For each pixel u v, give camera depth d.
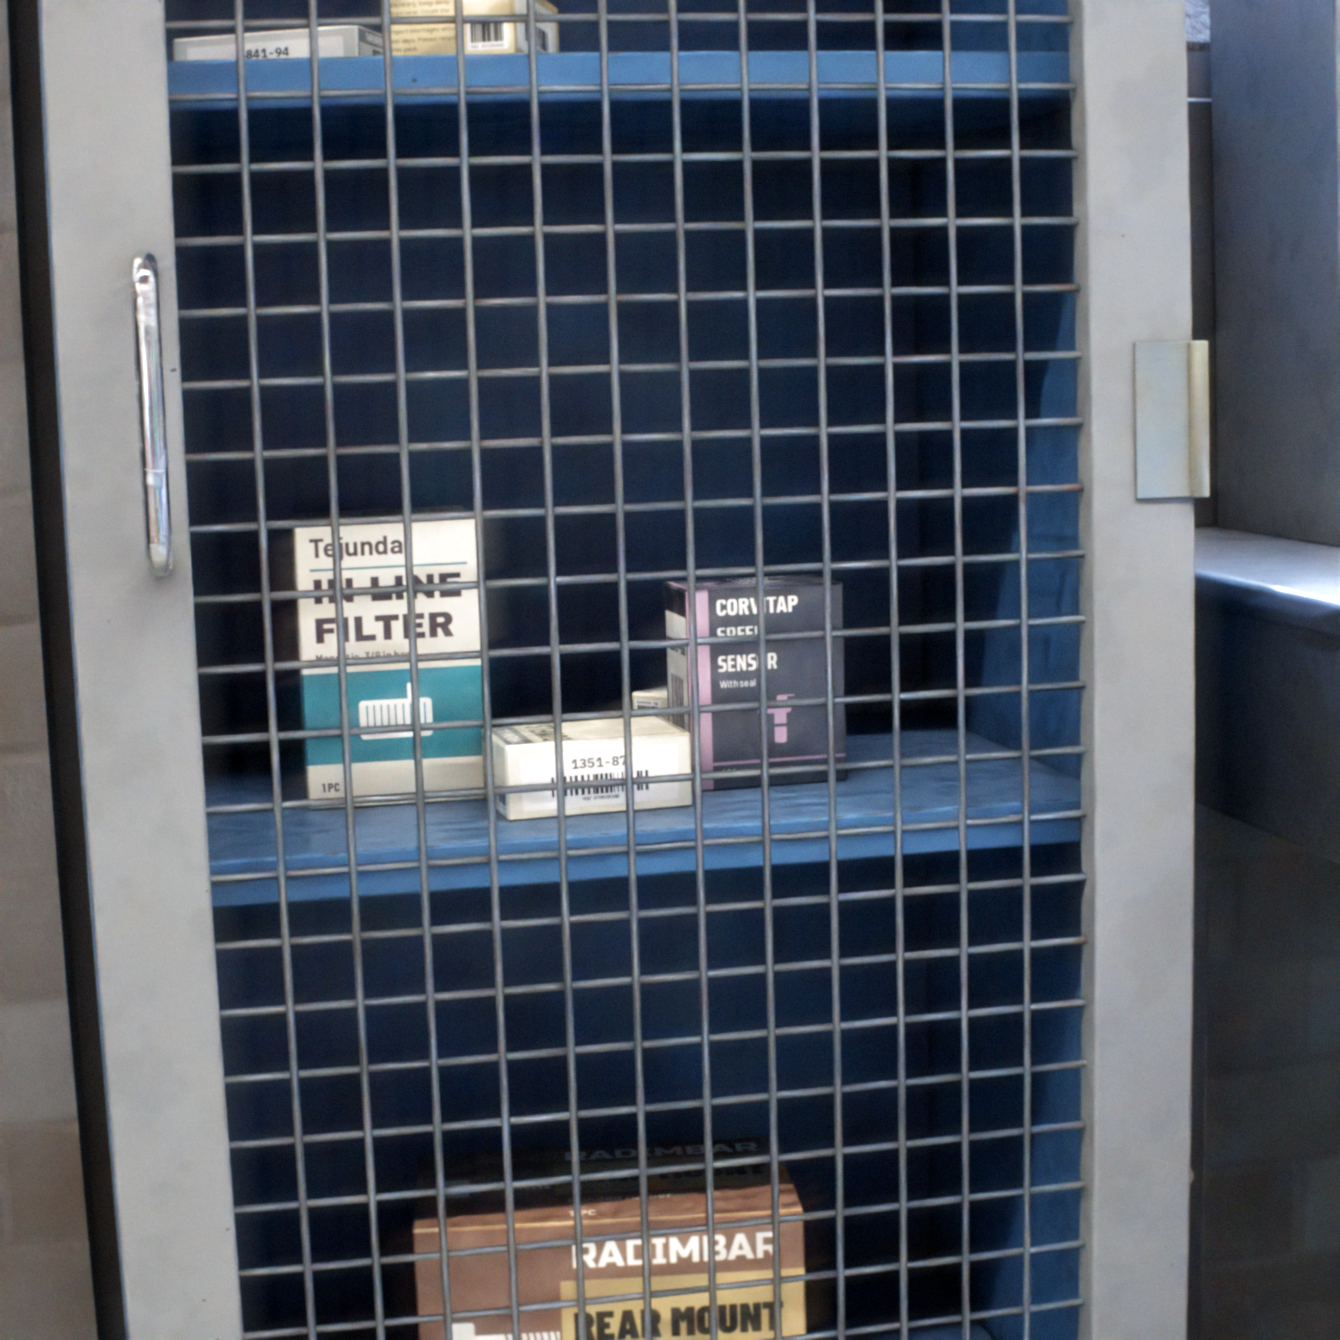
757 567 1.047
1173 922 1.103
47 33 0.949
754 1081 1.443
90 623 0.986
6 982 1.263
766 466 1.391
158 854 1.005
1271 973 1.522
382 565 1.162
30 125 1.299
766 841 1.065
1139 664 1.081
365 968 1.386
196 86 1.014
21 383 1.221
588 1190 1.263
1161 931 1.102
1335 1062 1.541
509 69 1.039
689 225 1.023
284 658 1.351
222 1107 1.026
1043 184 1.183
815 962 1.082
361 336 1.335
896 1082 1.098
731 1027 1.435
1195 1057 1.468
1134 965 1.102
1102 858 1.091
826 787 1.189
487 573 1.368
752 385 1.035
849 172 1.377
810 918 1.435
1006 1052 1.322
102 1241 1.394
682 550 1.388
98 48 0.954
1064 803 1.139
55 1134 1.279
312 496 1.342
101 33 0.953
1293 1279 1.558
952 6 1.294
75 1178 1.285
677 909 1.065
